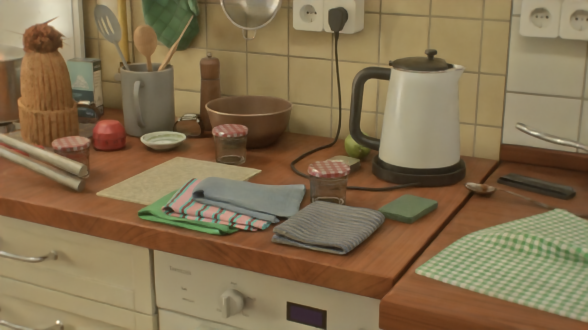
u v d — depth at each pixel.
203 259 1.298
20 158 1.529
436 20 1.676
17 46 2.179
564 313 1.042
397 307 1.089
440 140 1.519
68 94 1.747
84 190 1.503
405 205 1.395
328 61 1.809
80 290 1.499
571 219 1.356
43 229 1.503
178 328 1.421
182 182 1.535
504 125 1.665
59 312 1.551
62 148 1.530
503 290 1.104
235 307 1.317
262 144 1.755
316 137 1.851
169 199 1.407
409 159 1.526
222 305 1.314
